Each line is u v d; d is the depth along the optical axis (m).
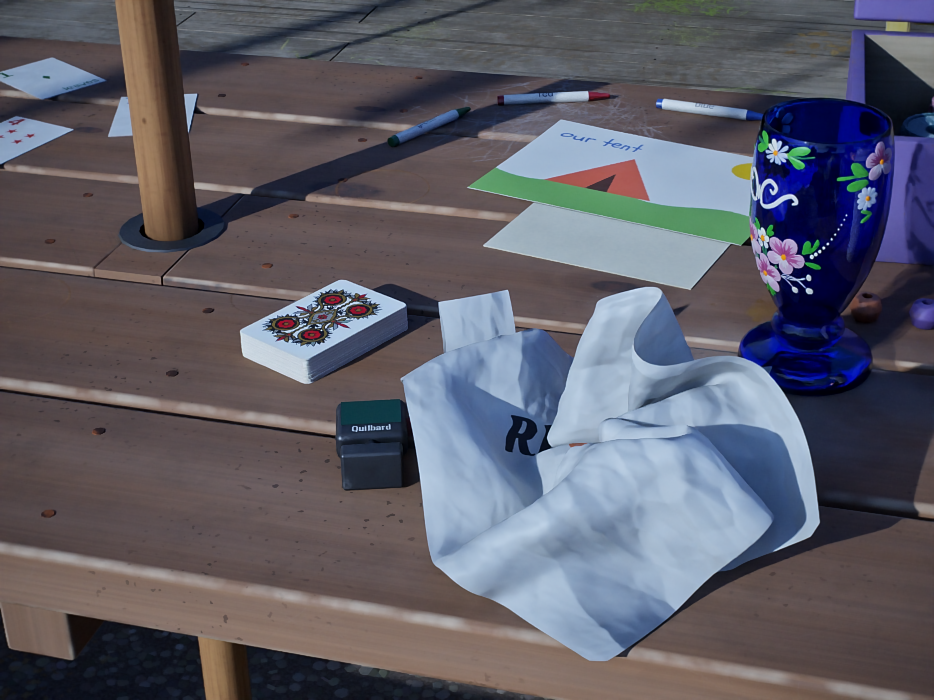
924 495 0.812
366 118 1.290
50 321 0.997
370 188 1.167
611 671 0.720
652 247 1.069
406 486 0.829
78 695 1.797
